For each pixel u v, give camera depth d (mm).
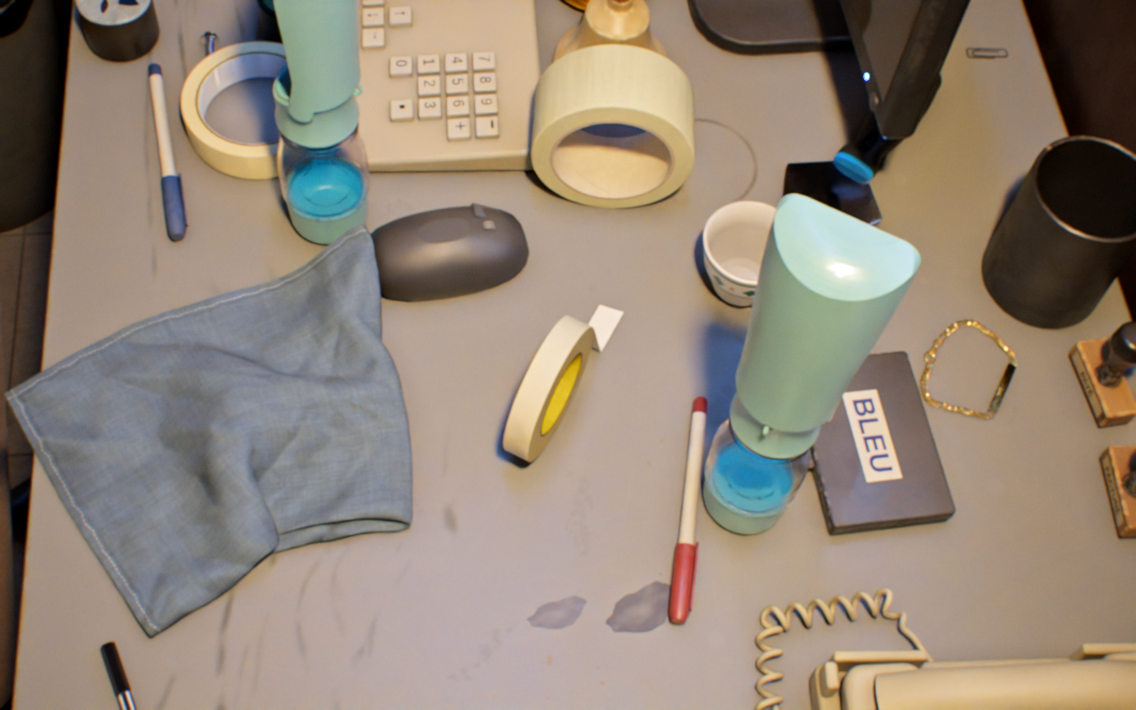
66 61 1745
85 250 944
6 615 1108
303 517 850
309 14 764
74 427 876
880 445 894
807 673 836
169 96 1011
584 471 890
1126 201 935
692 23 1080
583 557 861
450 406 905
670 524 876
